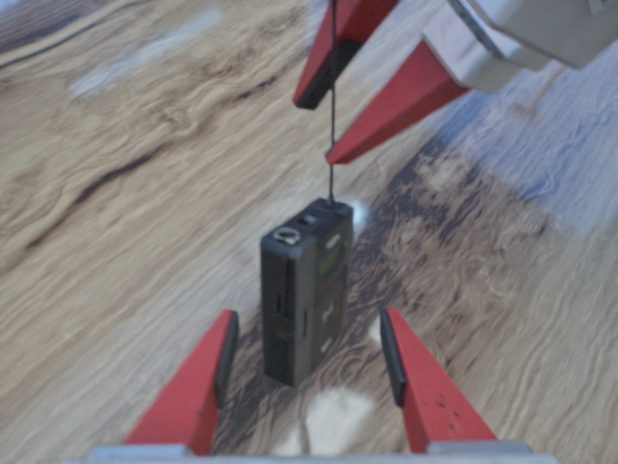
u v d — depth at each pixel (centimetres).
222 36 45.7
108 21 44.9
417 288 34.0
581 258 36.9
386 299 33.2
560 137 43.7
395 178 39.0
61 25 43.9
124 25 44.9
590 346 33.1
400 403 11.6
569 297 35.0
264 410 28.5
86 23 44.4
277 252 14.1
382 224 36.5
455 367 31.3
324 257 15.5
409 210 37.5
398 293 33.6
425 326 32.5
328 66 15.1
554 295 34.9
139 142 37.9
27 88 39.5
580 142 43.7
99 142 37.5
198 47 44.5
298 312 14.9
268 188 37.0
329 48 14.6
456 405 10.2
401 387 11.4
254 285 32.6
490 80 11.5
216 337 12.6
